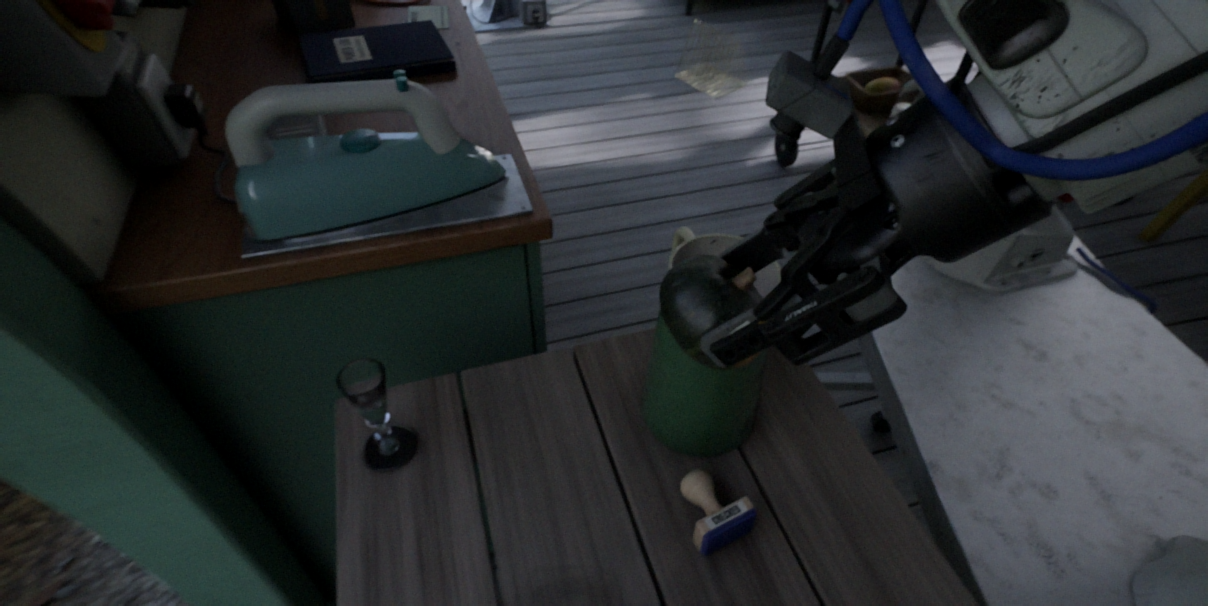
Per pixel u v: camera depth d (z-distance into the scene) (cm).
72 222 62.7
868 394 172.3
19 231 59.5
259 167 65.3
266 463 89.4
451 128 70.6
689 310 35.2
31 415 61.3
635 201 231.7
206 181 77.0
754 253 39.5
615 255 209.3
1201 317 199.0
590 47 324.4
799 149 261.0
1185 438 75.9
